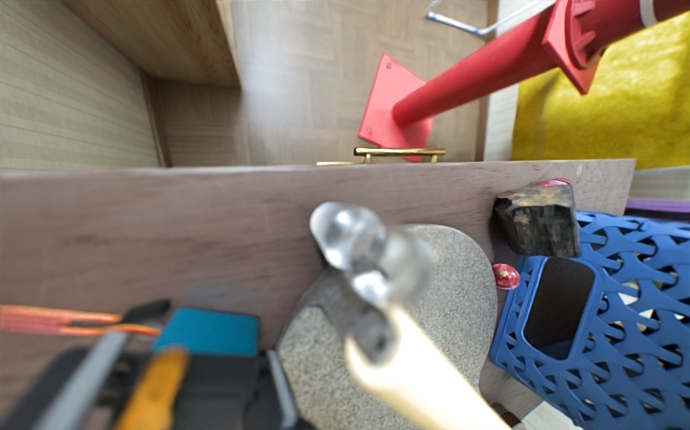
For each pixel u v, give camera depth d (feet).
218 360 0.242
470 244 0.500
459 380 0.235
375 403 0.454
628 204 1.779
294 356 0.355
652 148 1.588
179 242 0.288
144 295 0.282
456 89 2.185
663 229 0.441
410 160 3.571
